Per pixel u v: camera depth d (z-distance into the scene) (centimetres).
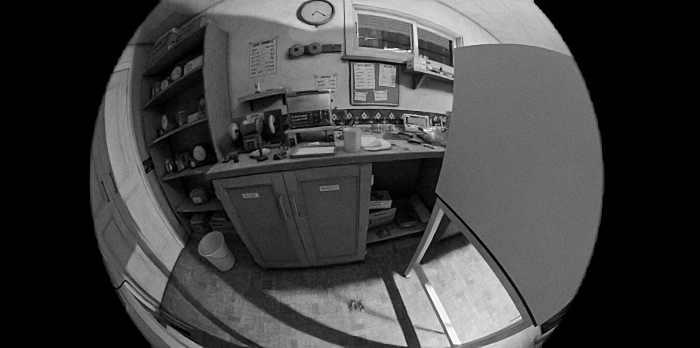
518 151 23.1
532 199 19.3
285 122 107.9
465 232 46.2
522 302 13.3
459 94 39.9
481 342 19.9
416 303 77.2
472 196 41.8
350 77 99.5
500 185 30.3
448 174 53.5
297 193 70.3
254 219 74.9
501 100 24.7
